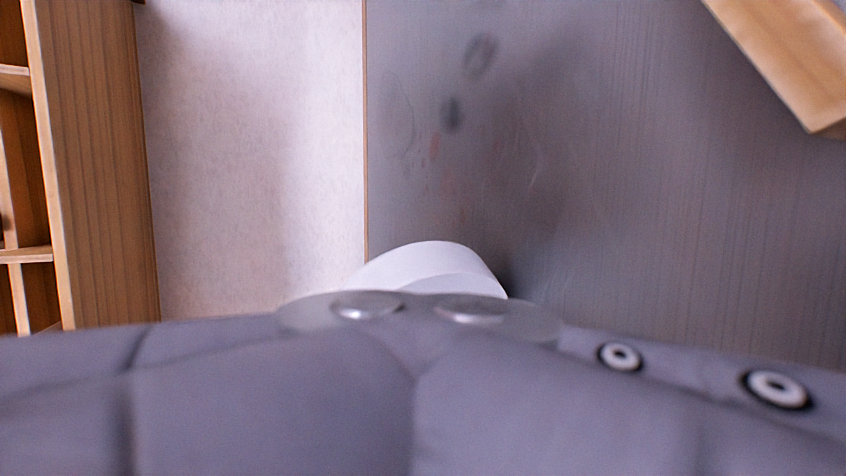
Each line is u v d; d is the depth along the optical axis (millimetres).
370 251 386
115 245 316
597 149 97
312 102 458
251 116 431
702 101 72
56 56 245
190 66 399
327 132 470
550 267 116
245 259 448
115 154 322
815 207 57
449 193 188
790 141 59
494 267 148
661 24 79
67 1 260
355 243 505
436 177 204
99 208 292
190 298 428
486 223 153
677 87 76
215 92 412
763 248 63
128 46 357
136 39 377
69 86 258
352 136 485
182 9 390
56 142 241
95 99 292
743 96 65
